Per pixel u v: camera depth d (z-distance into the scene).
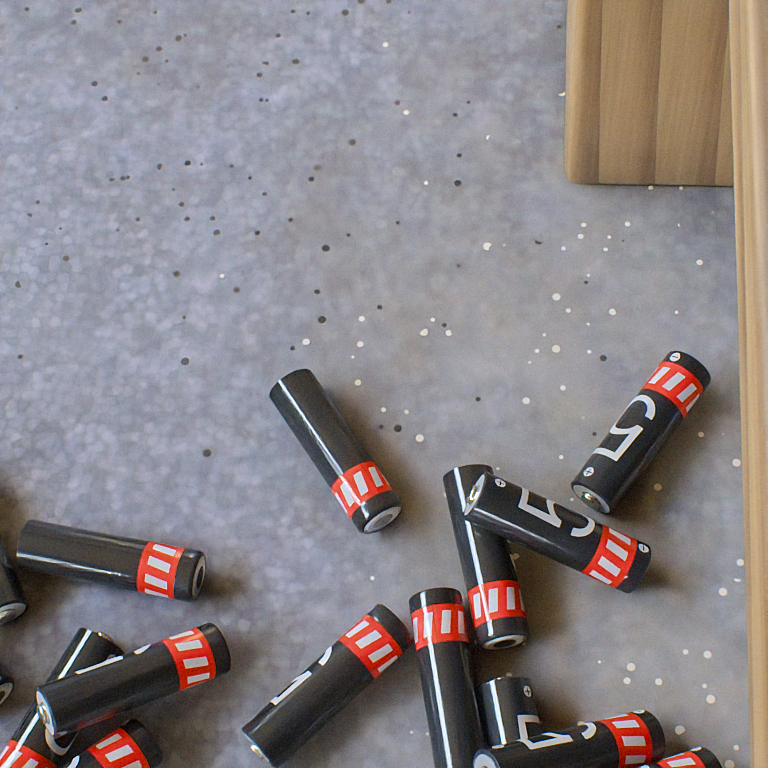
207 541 0.479
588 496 0.467
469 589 0.458
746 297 0.244
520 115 0.531
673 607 0.464
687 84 0.466
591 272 0.507
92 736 0.458
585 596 0.466
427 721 0.446
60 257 0.519
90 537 0.467
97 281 0.514
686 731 0.450
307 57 0.544
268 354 0.501
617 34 0.448
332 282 0.510
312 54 0.544
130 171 0.530
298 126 0.534
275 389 0.483
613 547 0.454
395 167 0.525
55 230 0.523
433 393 0.494
